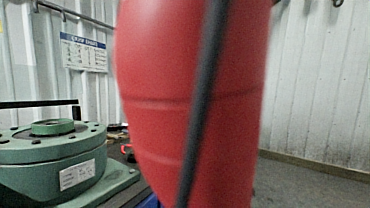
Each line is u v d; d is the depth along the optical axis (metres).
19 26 0.743
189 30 0.055
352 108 2.129
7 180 0.330
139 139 0.084
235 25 0.058
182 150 0.073
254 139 0.085
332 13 2.145
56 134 0.416
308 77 2.336
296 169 2.401
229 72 0.062
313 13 2.246
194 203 0.087
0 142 0.340
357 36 2.041
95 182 0.453
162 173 0.084
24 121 0.792
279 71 2.500
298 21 2.339
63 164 0.361
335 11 2.128
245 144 0.080
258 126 0.086
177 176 0.081
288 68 2.451
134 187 0.478
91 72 1.020
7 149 0.321
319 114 2.309
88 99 1.006
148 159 0.086
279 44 2.485
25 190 0.337
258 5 0.060
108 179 0.470
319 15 2.215
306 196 1.807
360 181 2.142
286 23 2.407
